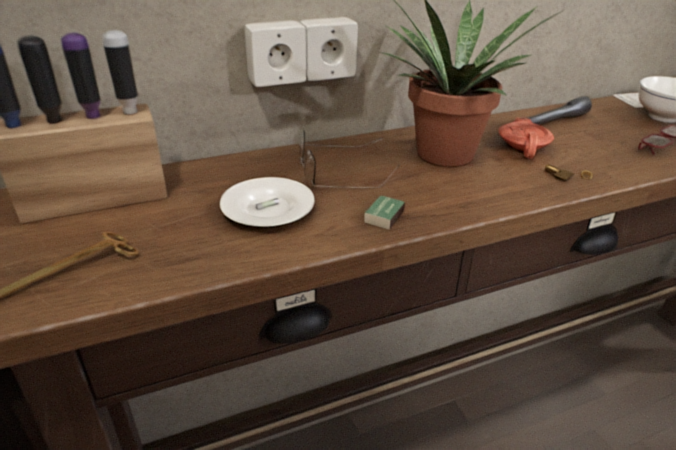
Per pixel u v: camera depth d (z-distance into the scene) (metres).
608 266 1.541
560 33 1.021
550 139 0.874
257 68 0.782
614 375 1.531
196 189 0.754
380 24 0.862
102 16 0.699
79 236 0.650
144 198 0.718
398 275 0.750
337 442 1.325
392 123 0.974
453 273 0.797
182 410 1.146
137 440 1.027
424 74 0.848
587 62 1.089
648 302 1.585
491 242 0.728
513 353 1.583
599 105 1.085
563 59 1.058
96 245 0.606
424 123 0.804
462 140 0.801
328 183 0.780
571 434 1.363
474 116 0.775
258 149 0.870
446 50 0.734
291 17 0.799
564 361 1.570
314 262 0.621
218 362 0.698
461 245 0.706
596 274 1.537
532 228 0.749
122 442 0.982
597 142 0.931
